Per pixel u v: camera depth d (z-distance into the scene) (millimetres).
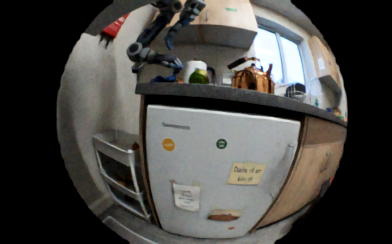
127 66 789
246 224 365
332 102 749
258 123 337
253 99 327
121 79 756
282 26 815
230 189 359
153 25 373
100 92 546
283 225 329
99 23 110
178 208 387
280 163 335
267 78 372
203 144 357
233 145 349
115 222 223
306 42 757
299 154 355
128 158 429
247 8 562
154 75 988
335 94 711
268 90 377
